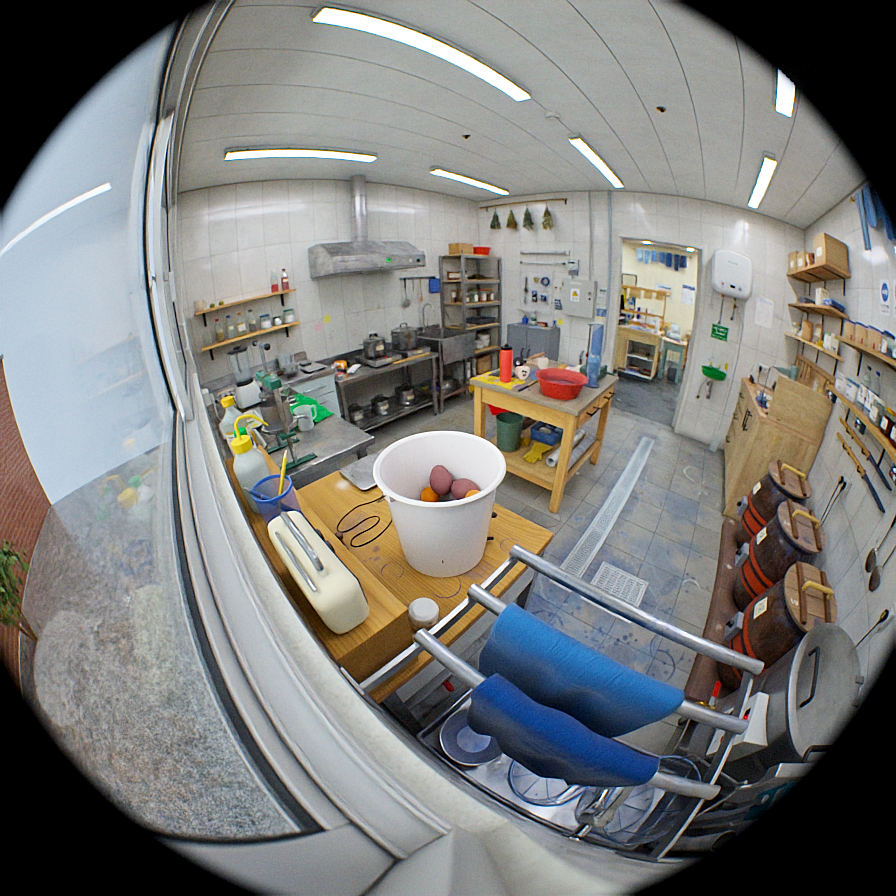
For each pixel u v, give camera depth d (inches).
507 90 32.98
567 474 80.52
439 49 20.28
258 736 4.09
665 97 20.93
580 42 14.14
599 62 18.25
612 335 123.65
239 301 77.49
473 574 27.37
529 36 15.67
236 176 58.15
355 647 13.56
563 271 127.45
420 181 102.53
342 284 108.92
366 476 40.73
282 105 30.90
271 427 43.19
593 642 46.71
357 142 58.88
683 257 182.57
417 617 21.17
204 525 13.06
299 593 16.37
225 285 77.41
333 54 18.99
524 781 18.25
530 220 123.56
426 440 30.37
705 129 24.60
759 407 58.15
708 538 63.26
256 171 60.19
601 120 39.93
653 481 88.71
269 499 18.61
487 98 39.00
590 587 14.74
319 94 30.96
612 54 14.65
